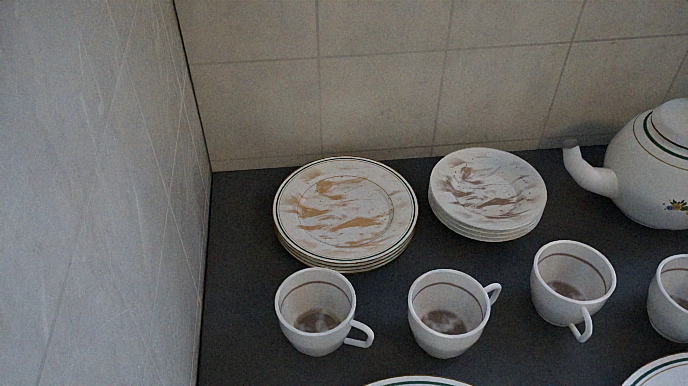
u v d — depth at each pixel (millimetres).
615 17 703
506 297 676
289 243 681
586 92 779
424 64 723
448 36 698
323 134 786
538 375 612
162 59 564
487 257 714
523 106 786
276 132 775
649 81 777
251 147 790
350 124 778
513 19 691
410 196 732
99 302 348
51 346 282
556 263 666
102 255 359
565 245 648
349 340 613
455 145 823
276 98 737
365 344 597
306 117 763
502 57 727
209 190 787
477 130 808
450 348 582
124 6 449
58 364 288
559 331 647
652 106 808
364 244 688
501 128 809
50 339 281
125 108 430
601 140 845
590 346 635
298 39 681
